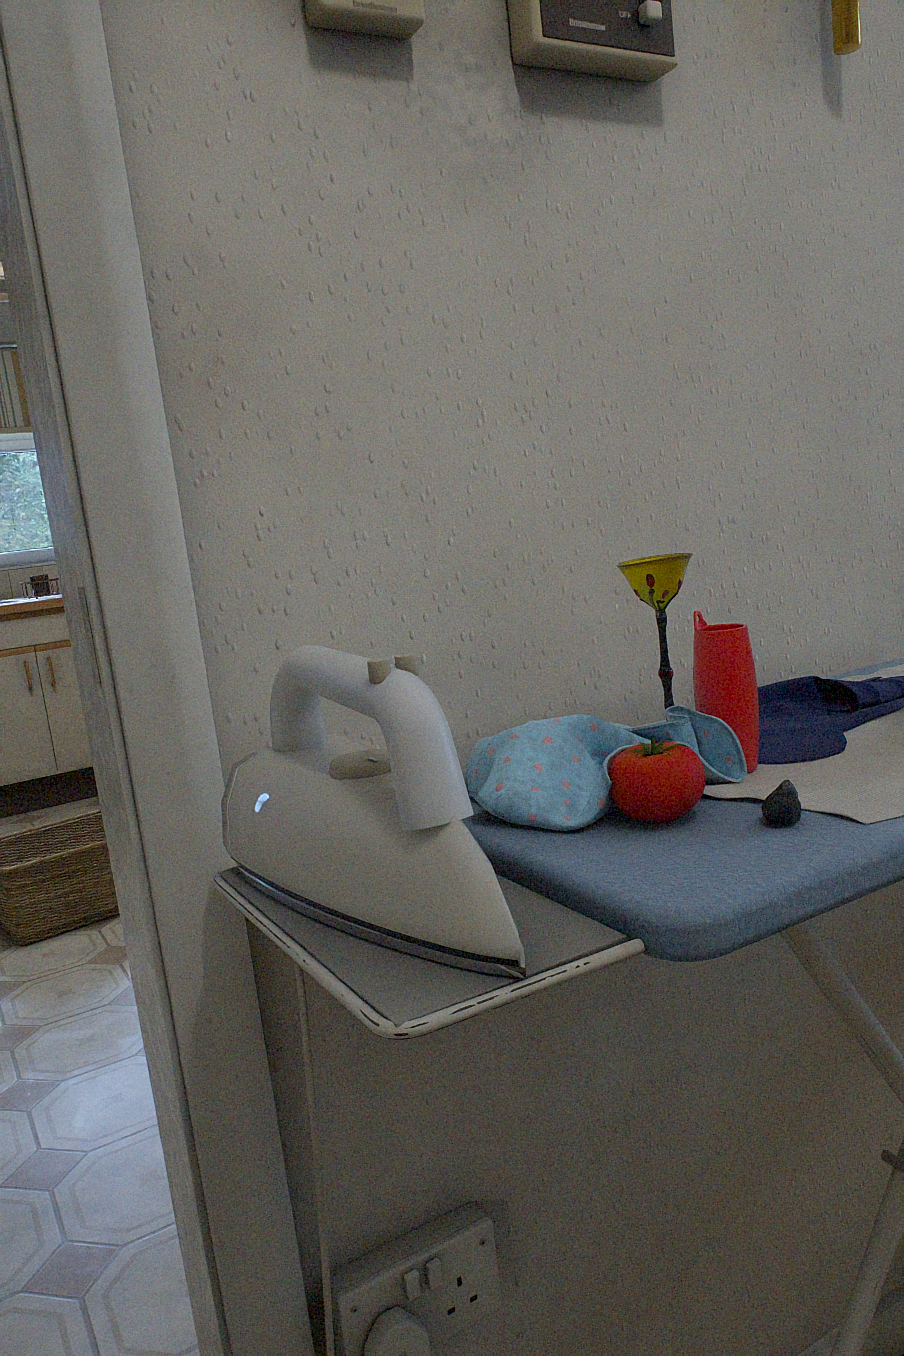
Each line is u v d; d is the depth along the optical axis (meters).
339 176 0.748
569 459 0.872
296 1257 0.789
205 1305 0.812
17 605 4.200
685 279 0.919
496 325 0.825
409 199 0.777
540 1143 0.922
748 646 0.676
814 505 1.028
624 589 0.915
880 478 1.074
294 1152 0.799
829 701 0.845
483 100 0.801
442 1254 0.836
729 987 1.027
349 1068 0.817
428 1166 0.863
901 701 0.826
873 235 1.037
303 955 0.522
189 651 0.706
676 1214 1.017
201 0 0.688
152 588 0.691
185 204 0.694
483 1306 0.862
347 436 0.768
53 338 0.659
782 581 1.014
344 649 0.783
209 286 0.707
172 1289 1.460
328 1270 0.778
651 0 0.812
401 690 0.509
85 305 0.657
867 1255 0.888
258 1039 0.757
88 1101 1.992
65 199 0.646
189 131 0.692
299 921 0.566
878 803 0.598
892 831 0.553
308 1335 0.800
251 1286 0.776
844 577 1.060
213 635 0.730
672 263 0.910
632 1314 0.999
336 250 0.751
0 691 4.233
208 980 0.737
